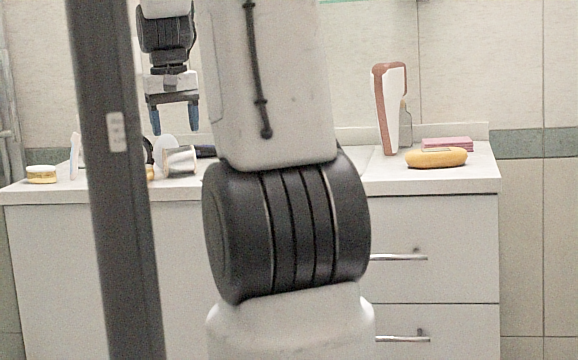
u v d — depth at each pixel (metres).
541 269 1.739
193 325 1.521
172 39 1.451
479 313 1.416
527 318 1.769
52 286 1.556
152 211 1.483
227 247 0.773
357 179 0.808
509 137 1.687
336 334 0.804
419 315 1.437
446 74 1.681
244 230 0.763
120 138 0.665
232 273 0.775
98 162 0.668
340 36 1.702
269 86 0.790
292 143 0.797
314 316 0.810
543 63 1.643
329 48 1.712
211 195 0.811
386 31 1.683
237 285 0.780
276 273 0.786
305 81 0.801
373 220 1.412
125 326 0.698
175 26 1.441
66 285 1.550
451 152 1.434
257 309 0.794
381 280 1.435
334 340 0.797
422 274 1.419
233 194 0.772
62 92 1.843
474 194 1.375
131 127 0.671
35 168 1.564
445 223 1.390
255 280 0.781
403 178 1.379
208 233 0.855
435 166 1.440
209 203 0.826
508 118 1.679
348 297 0.820
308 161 0.807
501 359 1.801
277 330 0.798
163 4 1.379
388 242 1.416
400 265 1.422
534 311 1.762
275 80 0.792
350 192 0.799
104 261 0.689
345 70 1.716
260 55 0.788
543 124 1.671
